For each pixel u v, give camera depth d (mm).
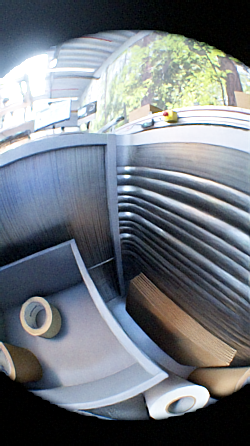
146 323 375
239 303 117
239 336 92
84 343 142
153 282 375
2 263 158
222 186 124
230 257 138
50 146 144
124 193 310
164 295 329
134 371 69
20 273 159
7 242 162
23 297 174
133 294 397
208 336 170
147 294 336
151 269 366
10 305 140
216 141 98
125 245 421
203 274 191
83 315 208
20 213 171
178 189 190
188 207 191
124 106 1296
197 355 150
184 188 181
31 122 614
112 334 174
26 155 120
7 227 155
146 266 381
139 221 328
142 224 321
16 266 149
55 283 237
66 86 1472
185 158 154
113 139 214
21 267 158
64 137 151
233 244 130
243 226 109
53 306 196
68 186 227
